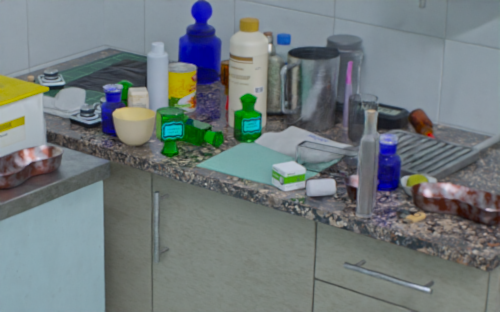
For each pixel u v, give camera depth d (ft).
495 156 10.329
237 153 10.377
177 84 11.162
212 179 9.933
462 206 9.203
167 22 12.517
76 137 10.719
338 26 11.377
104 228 10.969
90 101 11.505
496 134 10.747
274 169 9.747
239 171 10.034
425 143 10.497
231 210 10.080
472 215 9.151
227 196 10.066
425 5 9.796
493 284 8.865
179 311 10.707
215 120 11.086
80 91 11.689
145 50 12.779
